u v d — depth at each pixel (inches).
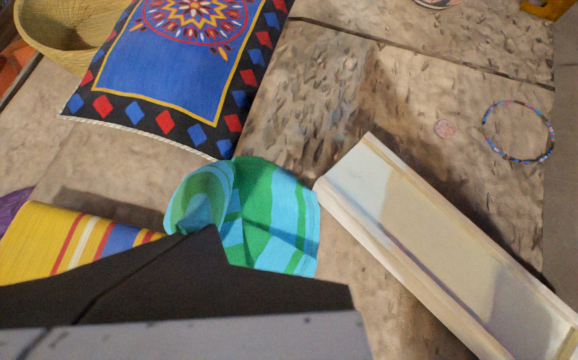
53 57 23.62
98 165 17.82
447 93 11.79
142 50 16.27
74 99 16.53
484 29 12.93
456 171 10.77
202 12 17.16
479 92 11.90
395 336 8.97
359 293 9.29
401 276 8.95
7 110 26.74
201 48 16.43
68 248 14.59
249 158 10.50
